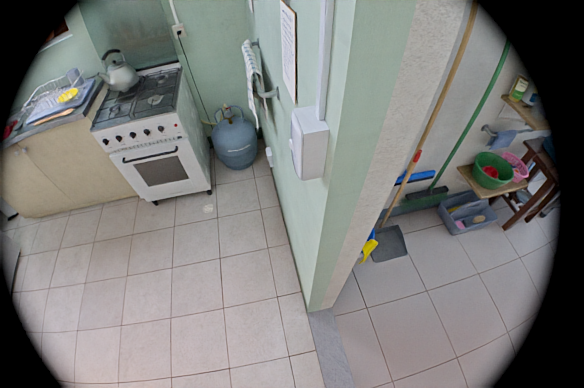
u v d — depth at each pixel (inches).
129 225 72.58
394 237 64.73
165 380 48.27
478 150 51.88
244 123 74.19
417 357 47.90
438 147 48.38
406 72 12.12
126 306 58.14
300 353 50.50
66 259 66.69
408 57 11.44
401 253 61.96
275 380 47.68
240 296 58.47
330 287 41.62
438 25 10.24
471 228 61.53
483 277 56.28
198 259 64.80
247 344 52.14
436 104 36.90
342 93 12.71
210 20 58.32
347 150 15.98
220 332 53.88
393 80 12.39
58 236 71.69
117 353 51.57
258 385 47.29
